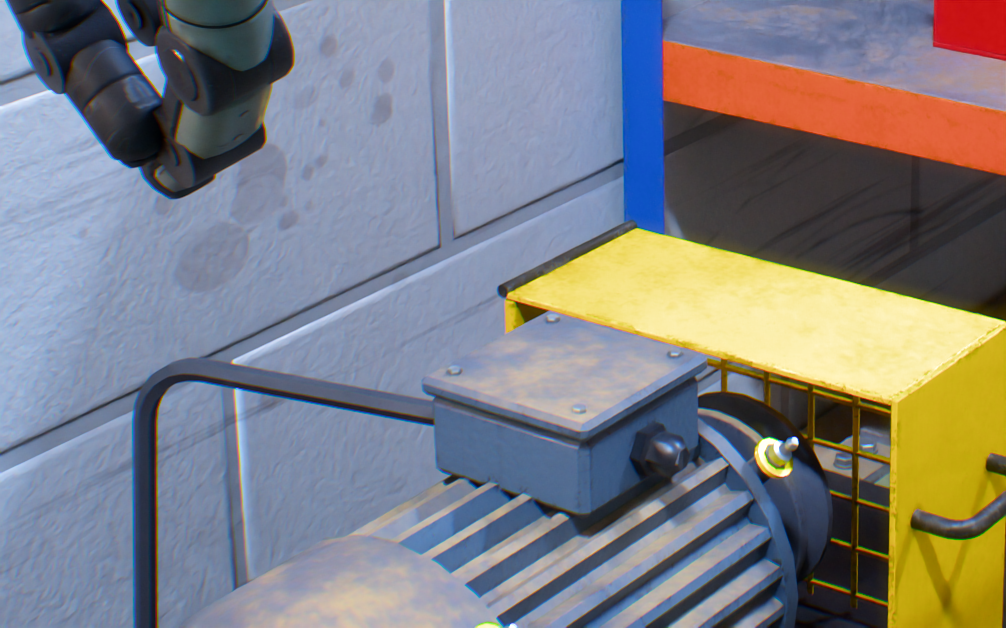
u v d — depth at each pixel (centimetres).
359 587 116.4
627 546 127.1
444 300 178.5
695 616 128.0
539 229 186.3
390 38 169.5
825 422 220.4
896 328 141.1
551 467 124.7
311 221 165.9
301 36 162.4
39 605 150.9
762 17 192.9
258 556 166.5
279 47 53.5
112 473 154.3
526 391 126.1
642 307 143.3
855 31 189.9
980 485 142.1
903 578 136.3
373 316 172.4
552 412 124.0
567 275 147.5
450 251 178.5
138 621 141.6
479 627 115.7
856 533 151.1
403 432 177.0
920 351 138.3
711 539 131.1
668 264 149.2
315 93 164.3
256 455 164.8
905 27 191.0
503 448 126.1
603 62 189.7
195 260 157.6
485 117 179.1
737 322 141.6
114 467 154.3
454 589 118.0
